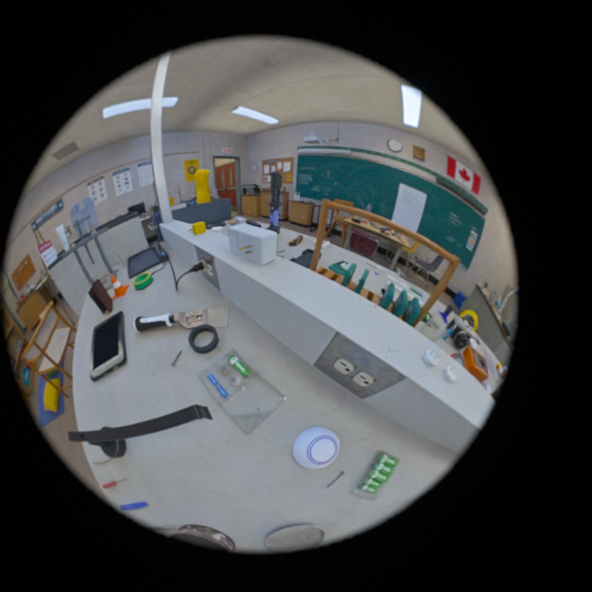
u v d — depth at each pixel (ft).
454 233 3.274
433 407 0.221
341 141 5.871
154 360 0.793
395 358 0.412
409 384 0.335
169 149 6.833
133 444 0.337
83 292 1.681
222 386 0.717
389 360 0.412
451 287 4.603
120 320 0.971
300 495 0.233
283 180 11.175
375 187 6.417
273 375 0.774
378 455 0.294
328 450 0.360
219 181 17.131
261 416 0.595
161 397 0.616
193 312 1.098
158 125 1.020
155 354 0.828
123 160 4.817
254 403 0.650
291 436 0.505
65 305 4.242
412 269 6.976
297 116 5.395
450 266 0.380
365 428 0.460
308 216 10.832
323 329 0.607
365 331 0.531
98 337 0.793
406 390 0.350
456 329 0.625
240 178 13.081
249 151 11.360
